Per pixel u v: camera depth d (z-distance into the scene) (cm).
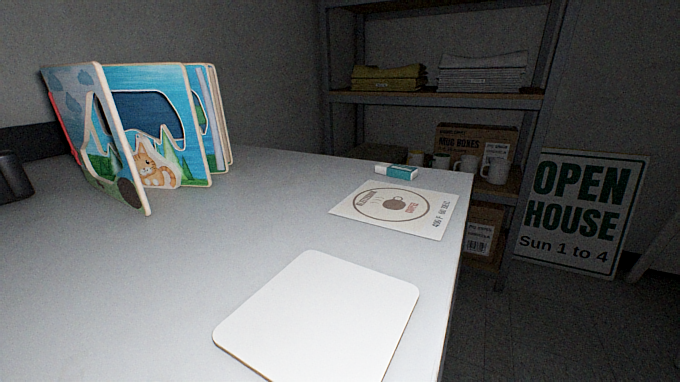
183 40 72.1
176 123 40.1
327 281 19.4
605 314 118.4
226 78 85.7
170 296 19.0
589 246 137.9
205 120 41.1
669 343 105.7
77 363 14.7
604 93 123.2
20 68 48.0
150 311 17.8
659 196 128.1
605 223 133.9
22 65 48.2
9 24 46.2
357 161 45.3
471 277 140.6
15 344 15.8
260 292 18.6
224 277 20.6
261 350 14.7
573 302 124.7
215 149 39.6
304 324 16.2
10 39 46.5
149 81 31.7
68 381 13.9
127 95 37.1
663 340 106.9
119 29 59.6
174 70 30.8
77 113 30.4
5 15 45.7
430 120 159.7
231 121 90.0
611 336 108.9
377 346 14.8
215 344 15.4
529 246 149.0
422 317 17.0
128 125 38.4
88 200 33.5
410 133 167.5
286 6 104.2
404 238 24.8
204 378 13.9
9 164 32.4
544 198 142.9
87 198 34.1
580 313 119.1
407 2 126.5
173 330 16.5
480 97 104.8
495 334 110.7
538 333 110.7
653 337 108.1
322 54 125.3
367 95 123.5
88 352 15.3
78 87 27.3
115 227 27.6
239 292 19.2
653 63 113.5
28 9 47.8
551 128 136.3
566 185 138.2
